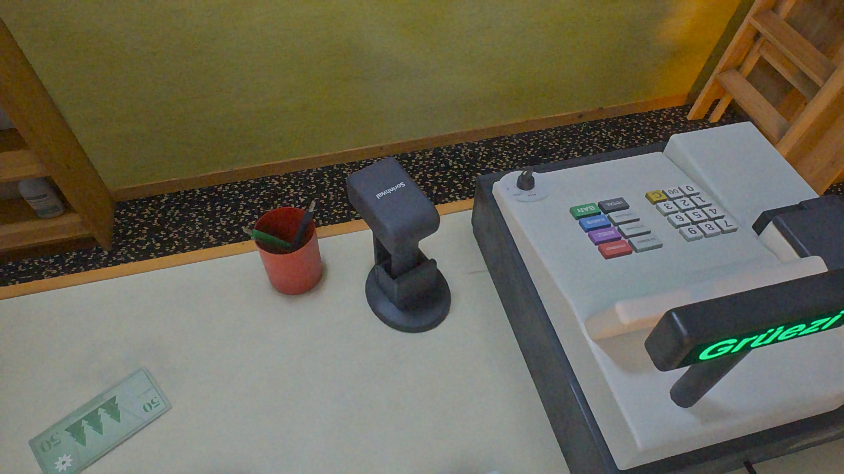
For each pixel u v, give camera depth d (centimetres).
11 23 147.7
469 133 221.0
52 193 179.6
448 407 65.9
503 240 68.2
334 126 202.0
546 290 59.8
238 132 193.3
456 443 63.4
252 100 184.8
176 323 72.1
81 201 173.0
